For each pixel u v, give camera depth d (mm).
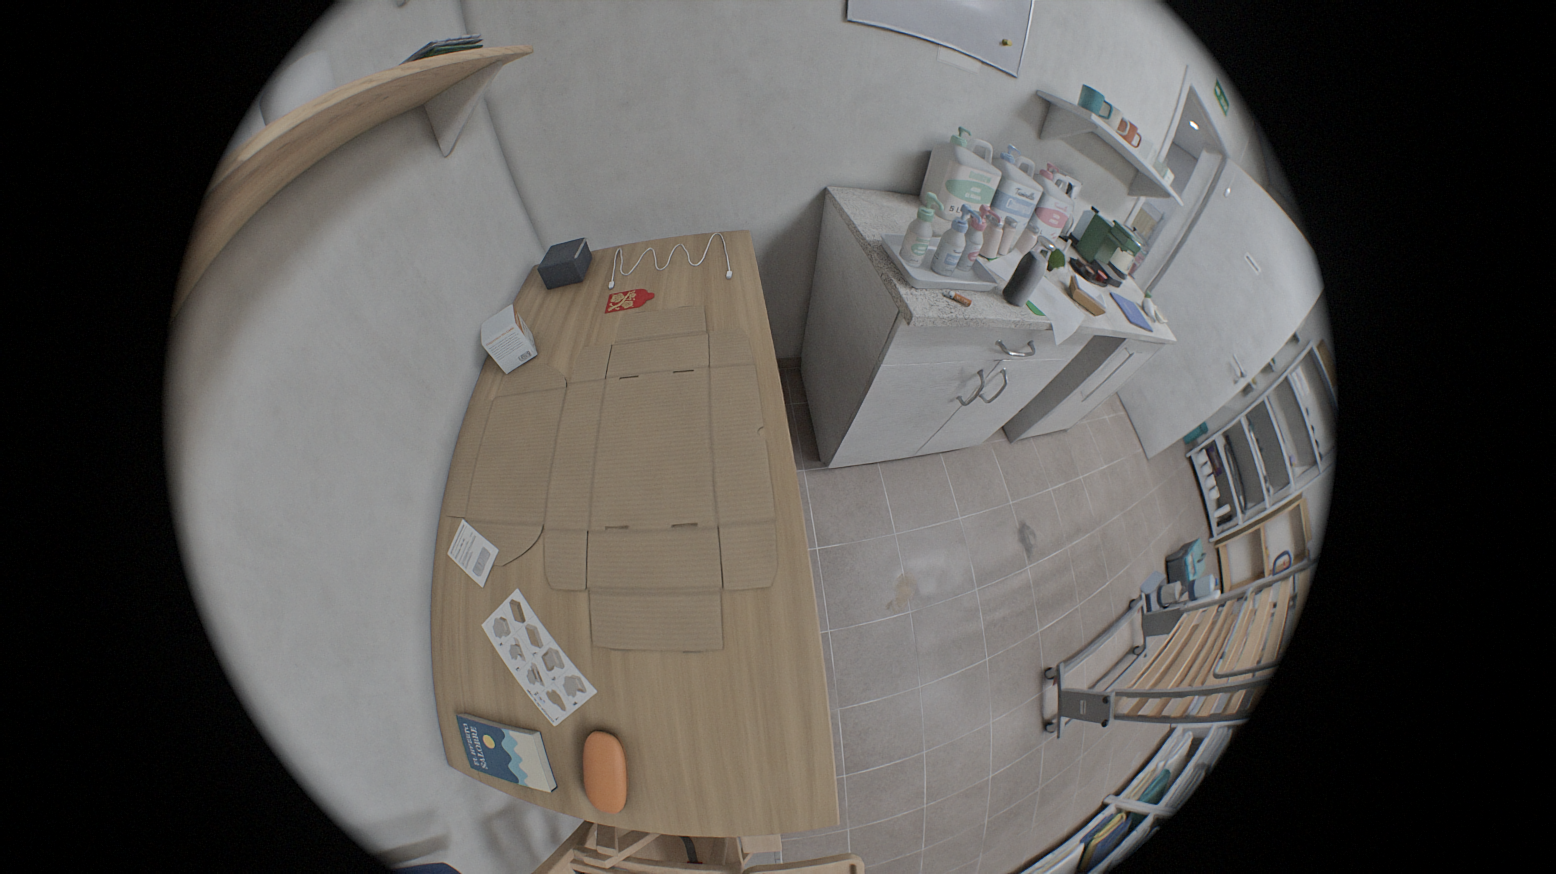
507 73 365
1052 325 536
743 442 509
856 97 573
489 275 623
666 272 746
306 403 168
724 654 353
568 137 589
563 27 312
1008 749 588
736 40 436
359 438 271
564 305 702
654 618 375
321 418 196
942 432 1071
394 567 293
